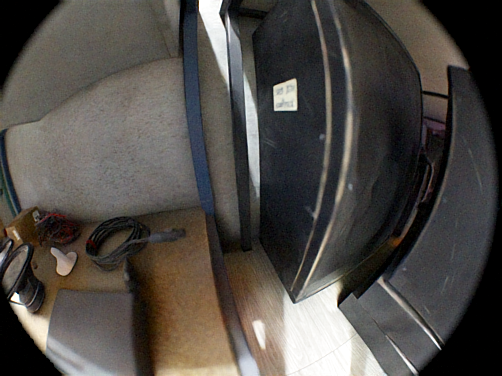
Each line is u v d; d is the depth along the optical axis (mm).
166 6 66
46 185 218
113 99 245
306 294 279
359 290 210
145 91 269
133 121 289
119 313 95
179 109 315
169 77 273
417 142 210
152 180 364
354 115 112
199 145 327
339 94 114
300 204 235
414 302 61
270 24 166
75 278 134
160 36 125
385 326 93
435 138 358
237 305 310
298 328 227
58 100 118
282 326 241
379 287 141
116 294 119
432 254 61
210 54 273
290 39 144
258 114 341
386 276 148
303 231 234
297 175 232
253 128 385
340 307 236
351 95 103
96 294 105
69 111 192
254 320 266
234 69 268
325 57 109
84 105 212
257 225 524
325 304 269
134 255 236
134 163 331
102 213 345
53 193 243
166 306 151
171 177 377
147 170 350
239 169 369
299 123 198
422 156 280
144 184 361
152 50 158
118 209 360
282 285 355
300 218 240
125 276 153
